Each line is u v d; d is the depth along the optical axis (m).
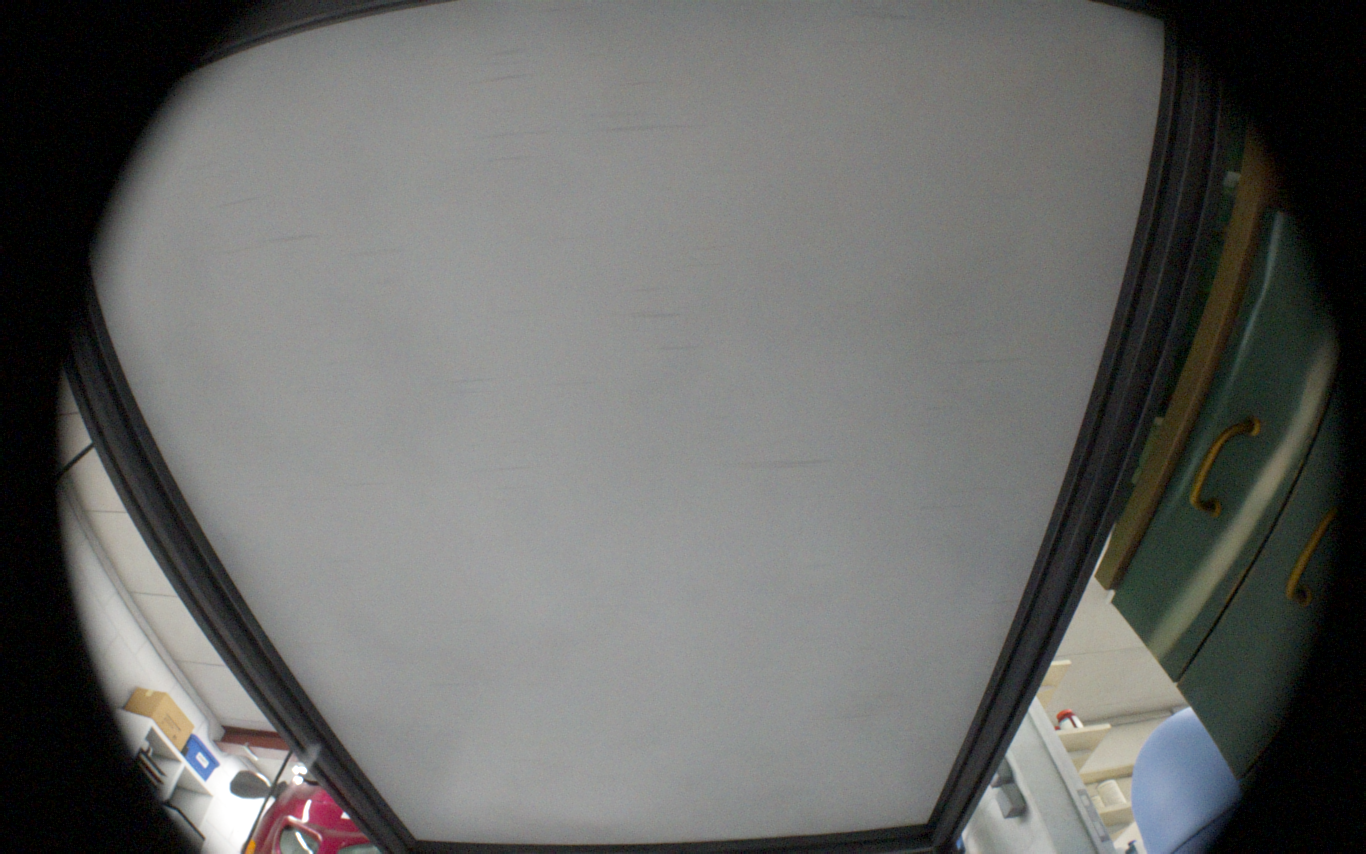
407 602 0.664
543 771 0.864
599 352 0.507
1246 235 0.460
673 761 0.853
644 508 0.599
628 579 0.651
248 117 0.390
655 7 0.372
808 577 0.657
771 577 0.655
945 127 0.417
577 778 0.876
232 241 0.440
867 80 0.400
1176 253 0.422
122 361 0.489
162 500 0.553
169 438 0.538
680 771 0.869
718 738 0.823
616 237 0.456
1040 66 0.392
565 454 0.562
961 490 0.598
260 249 0.446
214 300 0.466
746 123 0.415
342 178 0.422
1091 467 0.544
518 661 0.722
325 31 0.364
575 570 0.642
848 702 0.786
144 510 0.530
